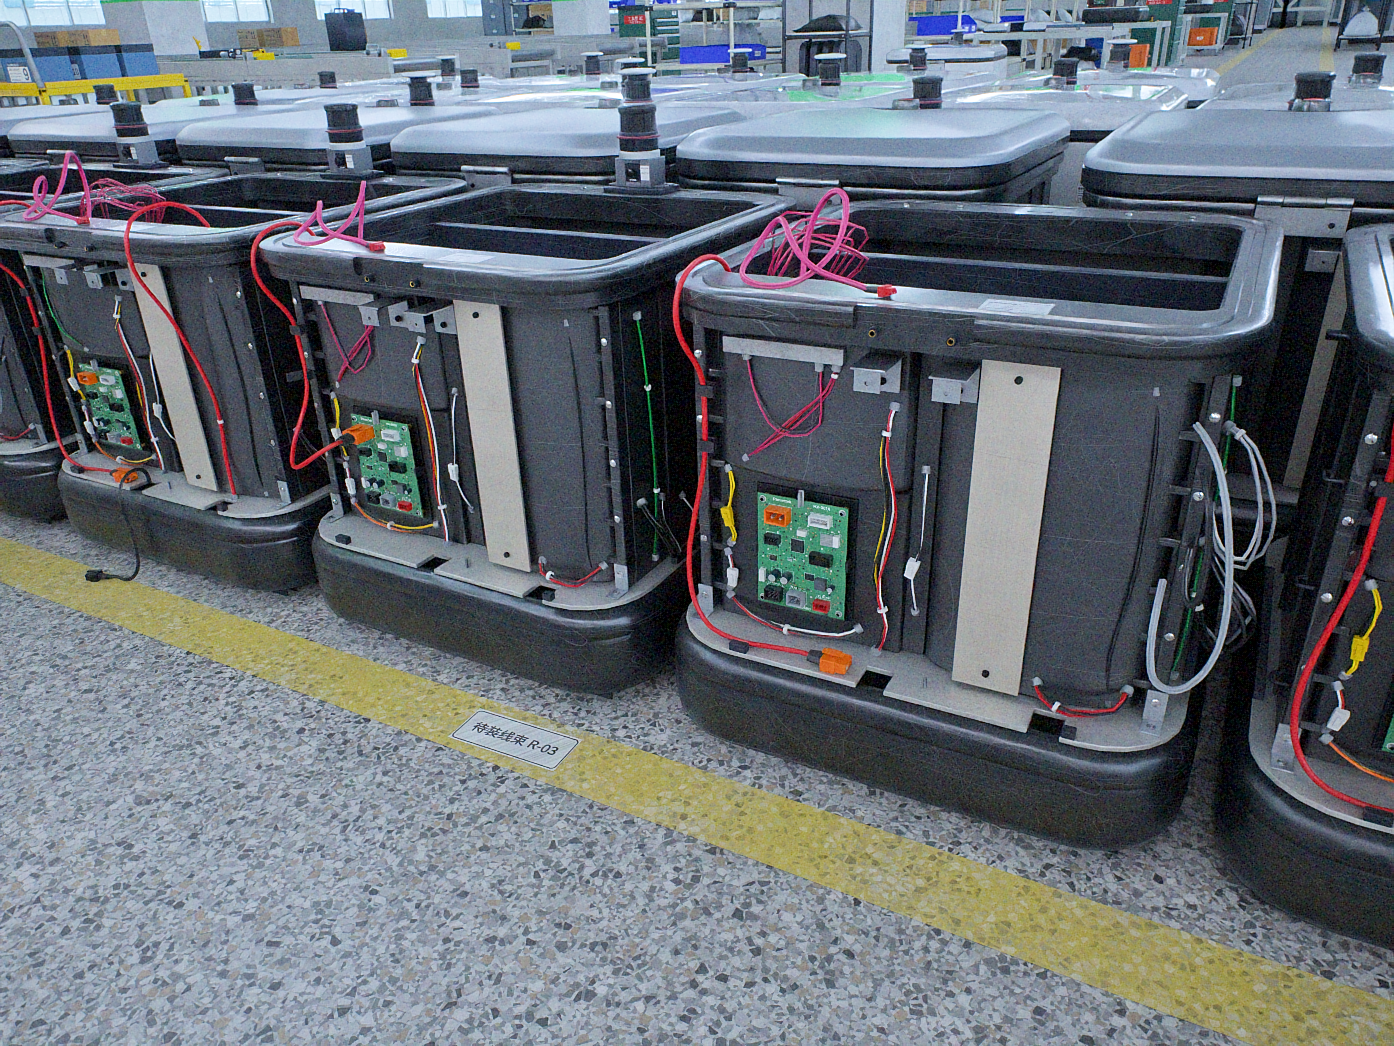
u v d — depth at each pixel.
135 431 1.591
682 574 1.281
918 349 0.869
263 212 1.627
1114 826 0.956
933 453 0.978
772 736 1.101
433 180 1.710
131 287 1.419
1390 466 0.757
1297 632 0.929
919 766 1.022
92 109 2.755
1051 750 0.952
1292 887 0.885
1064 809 0.961
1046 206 1.285
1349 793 0.869
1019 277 1.104
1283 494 1.399
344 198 1.765
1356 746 0.888
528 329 1.120
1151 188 1.296
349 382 1.302
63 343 1.610
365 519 1.427
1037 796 0.970
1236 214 1.270
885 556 1.030
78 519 1.642
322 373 1.358
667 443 1.229
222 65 6.555
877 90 2.371
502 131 1.762
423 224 1.456
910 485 1.004
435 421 1.279
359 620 1.392
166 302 1.395
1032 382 0.867
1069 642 0.963
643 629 1.221
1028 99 1.978
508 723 1.235
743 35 7.922
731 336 0.991
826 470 1.011
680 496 1.289
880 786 1.064
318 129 1.961
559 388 1.138
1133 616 0.935
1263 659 1.034
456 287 1.089
